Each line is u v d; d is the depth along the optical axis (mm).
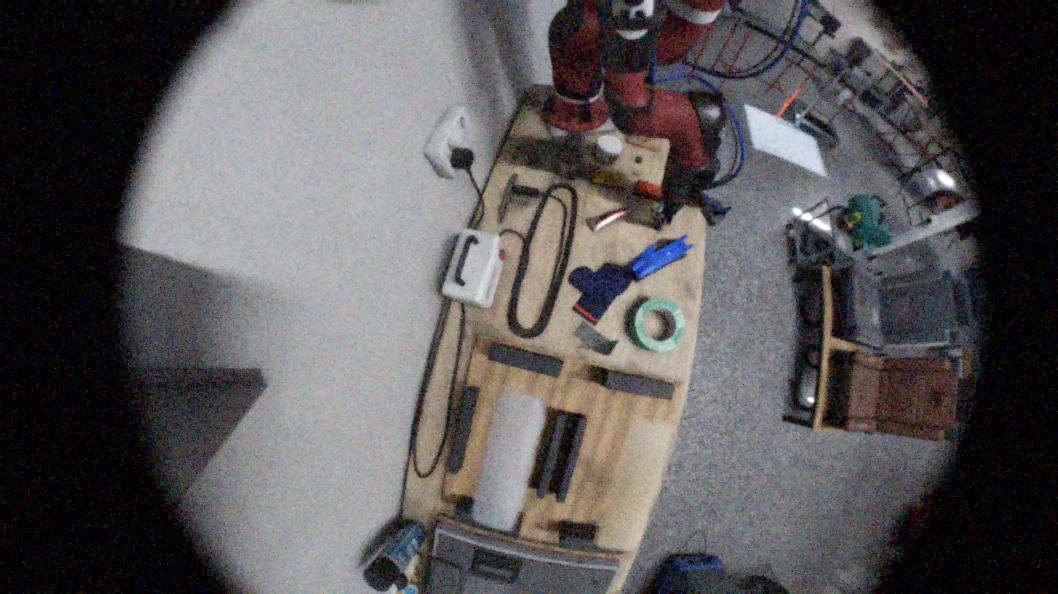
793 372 1396
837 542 1035
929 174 1172
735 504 1226
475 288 488
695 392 1394
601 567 420
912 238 788
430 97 340
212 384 117
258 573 113
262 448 170
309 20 111
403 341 473
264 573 121
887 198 1759
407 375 508
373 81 223
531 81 778
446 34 298
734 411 1361
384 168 307
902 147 2077
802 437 1295
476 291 487
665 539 1198
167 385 75
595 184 656
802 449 1275
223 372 131
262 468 165
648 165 670
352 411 337
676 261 611
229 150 105
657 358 567
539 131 696
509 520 440
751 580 981
